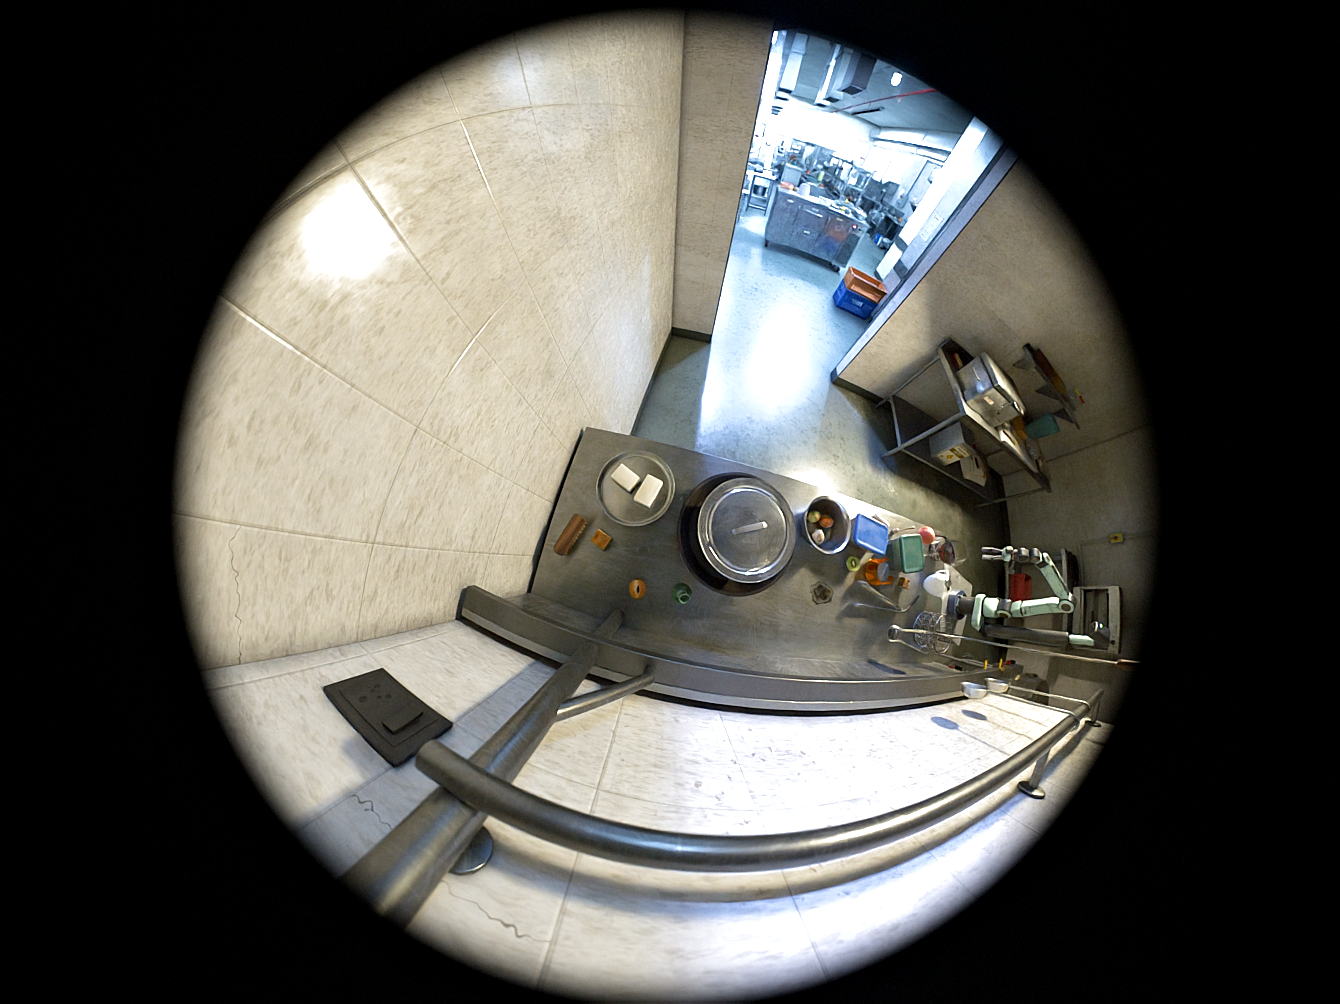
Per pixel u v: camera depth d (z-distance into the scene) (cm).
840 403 182.9
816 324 209.8
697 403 176.4
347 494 17.4
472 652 33.1
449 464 34.7
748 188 390.9
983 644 128.7
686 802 17.0
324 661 11.9
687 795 18.1
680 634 70.3
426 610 32.9
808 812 14.9
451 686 22.9
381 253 10.6
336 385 12.9
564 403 69.2
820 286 235.1
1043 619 86.1
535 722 17.1
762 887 7.0
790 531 62.7
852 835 6.7
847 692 38.3
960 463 147.3
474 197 15.9
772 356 192.1
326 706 8.2
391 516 24.7
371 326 14.2
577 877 7.0
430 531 32.9
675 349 189.9
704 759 24.8
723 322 201.3
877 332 122.9
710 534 62.4
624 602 72.3
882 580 69.0
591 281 56.3
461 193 13.9
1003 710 23.7
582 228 40.8
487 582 51.7
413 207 10.2
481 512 46.1
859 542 69.2
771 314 208.8
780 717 37.8
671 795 17.8
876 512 80.7
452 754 8.6
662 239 91.4
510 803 7.4
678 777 20.9
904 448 148.2
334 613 15.5
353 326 12.1
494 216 20.8
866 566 74.4
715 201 81.1
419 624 31.1
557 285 44.3
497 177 16.2
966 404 89.1
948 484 169.2
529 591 74.5
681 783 19.9
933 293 76.5
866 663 66.2
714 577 73.9
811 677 41.0
